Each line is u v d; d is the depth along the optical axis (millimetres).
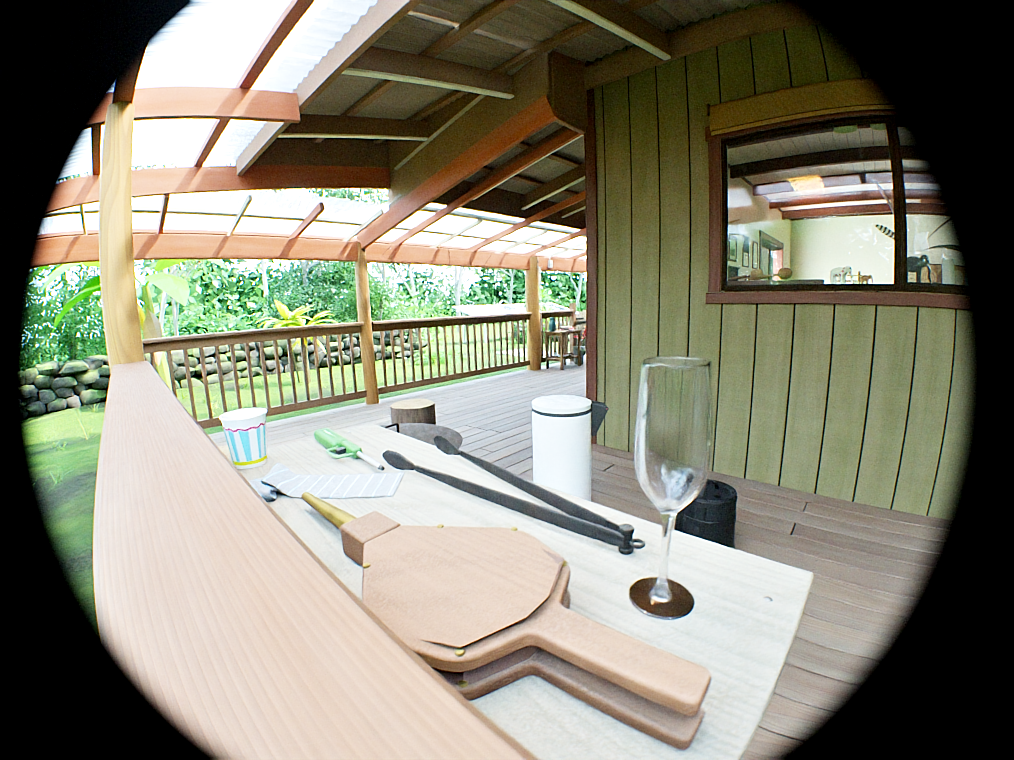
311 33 1570
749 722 227
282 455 762
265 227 3940
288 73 1871
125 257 1367
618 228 2837
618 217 2825
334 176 3560
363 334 4659
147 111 1555
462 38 2177
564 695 267
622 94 2652
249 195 3136
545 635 274
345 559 436
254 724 131
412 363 5185
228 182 2964
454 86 2412
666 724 225
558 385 5513
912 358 1785
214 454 427
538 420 2057
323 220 3971
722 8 2066
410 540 410
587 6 1714
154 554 238
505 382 5853
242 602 201
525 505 508
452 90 2959
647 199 2661
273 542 260
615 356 2994
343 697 148
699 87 2305
